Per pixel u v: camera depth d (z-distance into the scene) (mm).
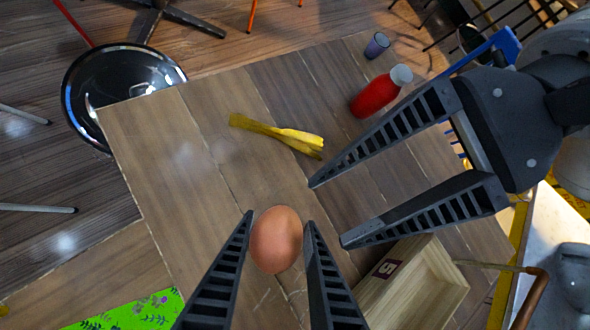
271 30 1490
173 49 1258
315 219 457
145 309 576
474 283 530
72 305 538
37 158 953
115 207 992
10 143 938
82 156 1004
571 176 274
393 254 464
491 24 1658
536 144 159
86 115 712
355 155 179
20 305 510
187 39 1299
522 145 160
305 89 530
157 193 386
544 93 157
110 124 392
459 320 493
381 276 422
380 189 520
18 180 915
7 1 1071
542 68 161
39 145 967
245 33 1425
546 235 688
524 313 281
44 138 979
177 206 390
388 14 1892
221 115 455
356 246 186
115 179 1019
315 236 186
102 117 391
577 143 251
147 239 618
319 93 539
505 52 814
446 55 1983
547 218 709
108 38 1169
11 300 508
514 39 782
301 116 509
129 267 590
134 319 565
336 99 549
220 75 477
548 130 158
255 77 500
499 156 167
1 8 1056
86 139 704
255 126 457
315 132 508
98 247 582
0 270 831
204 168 419
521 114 158
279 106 499
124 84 749
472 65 2063
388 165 544
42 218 908
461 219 176
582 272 616
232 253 148
